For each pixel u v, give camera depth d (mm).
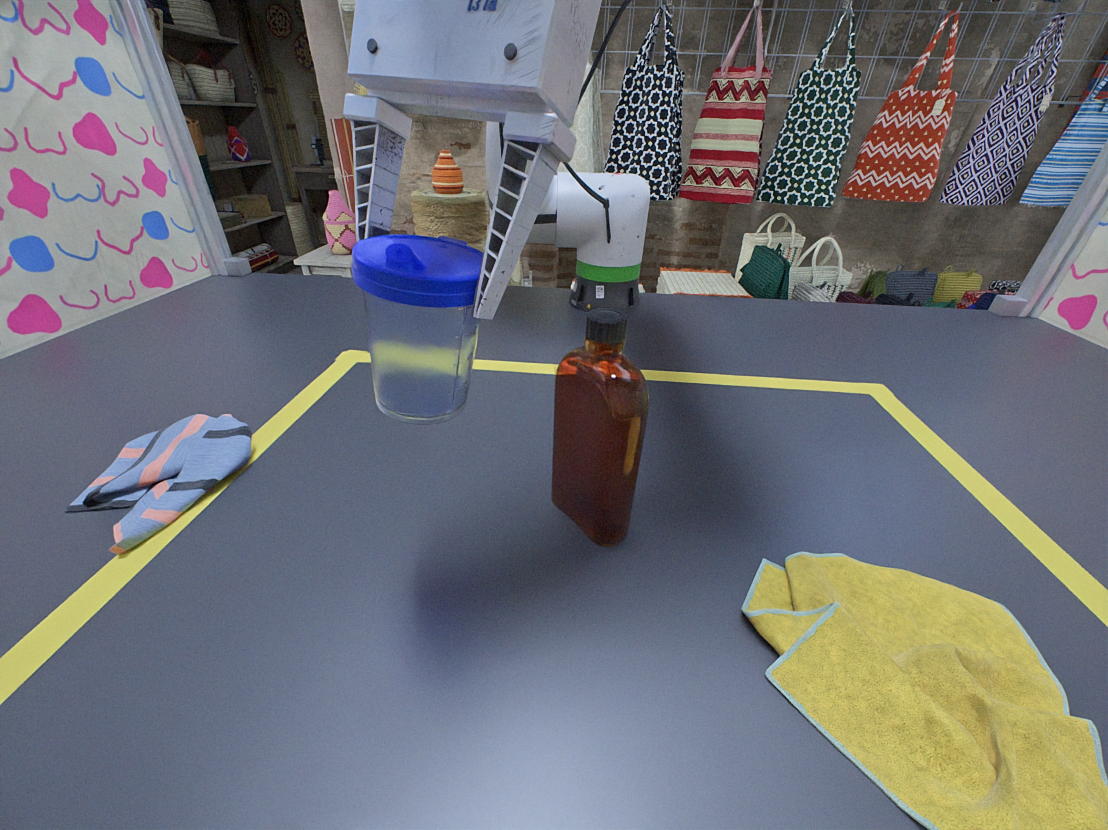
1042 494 508
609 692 320
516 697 316
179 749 286
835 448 571
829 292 1976
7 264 720
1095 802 270
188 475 480
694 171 1980
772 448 568
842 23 1966
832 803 271
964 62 1997
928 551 435
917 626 366
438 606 374
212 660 333
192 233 1052
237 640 346
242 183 3822
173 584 385
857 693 311
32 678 319
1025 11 1953
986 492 508
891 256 2448
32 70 735
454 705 311
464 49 204
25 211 738
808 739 299
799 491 502
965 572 415
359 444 555
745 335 873
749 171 1904
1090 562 428
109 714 301
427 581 394
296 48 3863
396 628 357
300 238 4224
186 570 397
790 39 2004
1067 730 290
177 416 597
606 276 915
